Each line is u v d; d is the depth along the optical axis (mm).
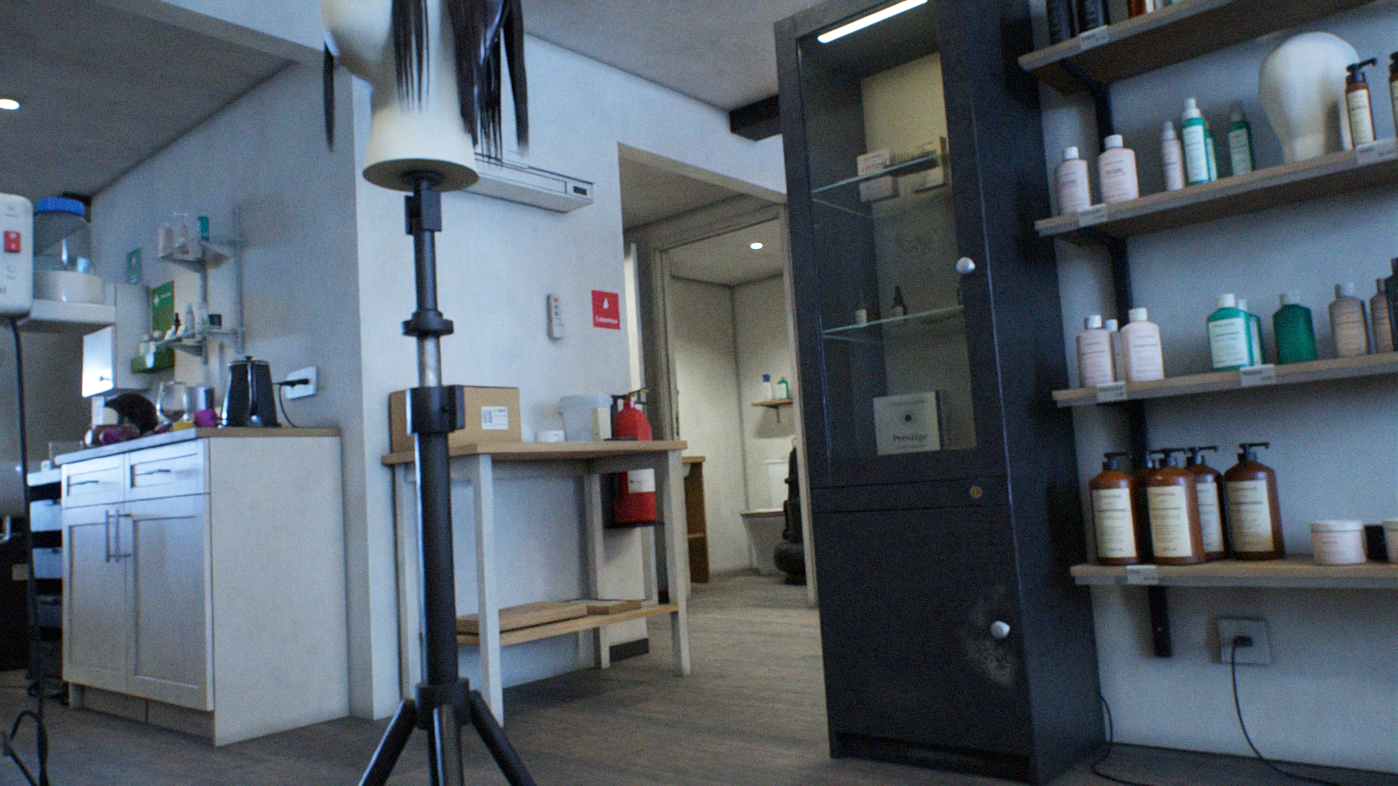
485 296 3519
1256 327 1942
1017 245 2181
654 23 3796
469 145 1008
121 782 2475
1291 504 2022
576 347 3822
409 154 955
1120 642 2231
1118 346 2103
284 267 3470
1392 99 1729
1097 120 2281
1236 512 1947
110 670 3286
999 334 2054
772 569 6893
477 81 962
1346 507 1961
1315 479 1996
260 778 2424
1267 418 2055
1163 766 2043
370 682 3034
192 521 2912
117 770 2600
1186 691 2139
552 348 3729
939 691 2097
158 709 3153
